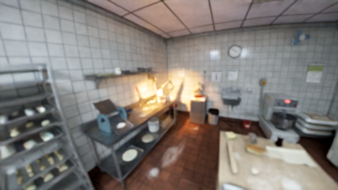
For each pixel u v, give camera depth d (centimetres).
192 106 286.6
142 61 230.8
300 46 179.9
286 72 213.3
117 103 180.8
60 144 110.3
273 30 205.2
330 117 171.1
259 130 246.3
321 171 58.8
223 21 201.7
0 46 66.3
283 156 76.1
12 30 70.7
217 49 265.0
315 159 147.9
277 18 174.9
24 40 78.4
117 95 179.7
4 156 57.9
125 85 193.9
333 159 126.5
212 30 253.7
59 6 97.1
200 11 164.8
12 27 70.4
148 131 233.0
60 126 110.2
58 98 81.6
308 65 191.9
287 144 88.5
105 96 159.8
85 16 122.4
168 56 329.4
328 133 168.8
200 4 145.0
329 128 166.1
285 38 199.2
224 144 96.6
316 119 175.2
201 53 284.7
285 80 217.6
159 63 295.1
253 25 215.7
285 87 220.6
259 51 226.9
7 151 61.8
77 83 123.9
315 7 124.7
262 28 213.1
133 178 145.7
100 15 139.3
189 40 289.5
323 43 171.1
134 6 143.7
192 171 154.7
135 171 157.0
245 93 261.6
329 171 124.7
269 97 213.3
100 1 124.3
